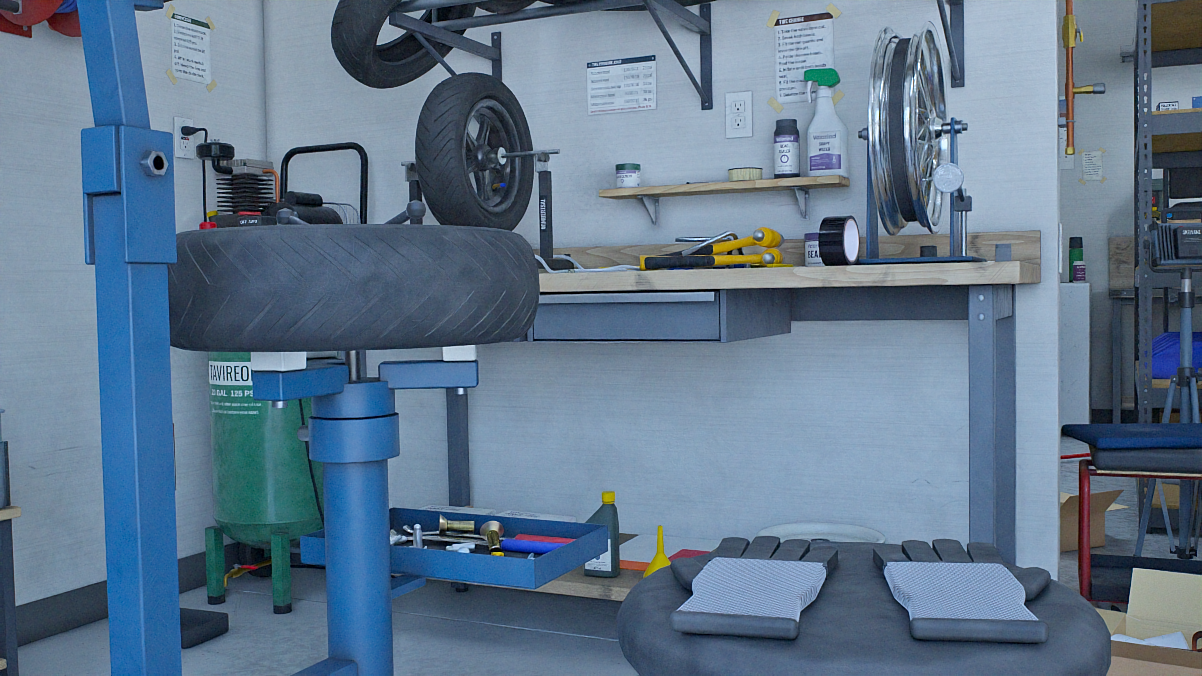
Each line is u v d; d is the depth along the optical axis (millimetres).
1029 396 2518
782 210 2747
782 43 2727
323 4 3323
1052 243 2483
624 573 2488
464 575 1292
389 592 1229
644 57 2884
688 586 784
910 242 2593
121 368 928
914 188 2159
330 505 1203
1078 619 712
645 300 2264
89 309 2847
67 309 2787
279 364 1091
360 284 1019
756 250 2754
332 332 1022
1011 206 2517
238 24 3330
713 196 2822
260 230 1032
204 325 1043
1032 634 659
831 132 2575
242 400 2898
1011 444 2444
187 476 3149
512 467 3111
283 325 1018
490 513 2669
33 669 2490
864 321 2672
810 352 2732
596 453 2996
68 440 2789
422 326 1050
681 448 2890
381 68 2794
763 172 2763
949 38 2404
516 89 3053
